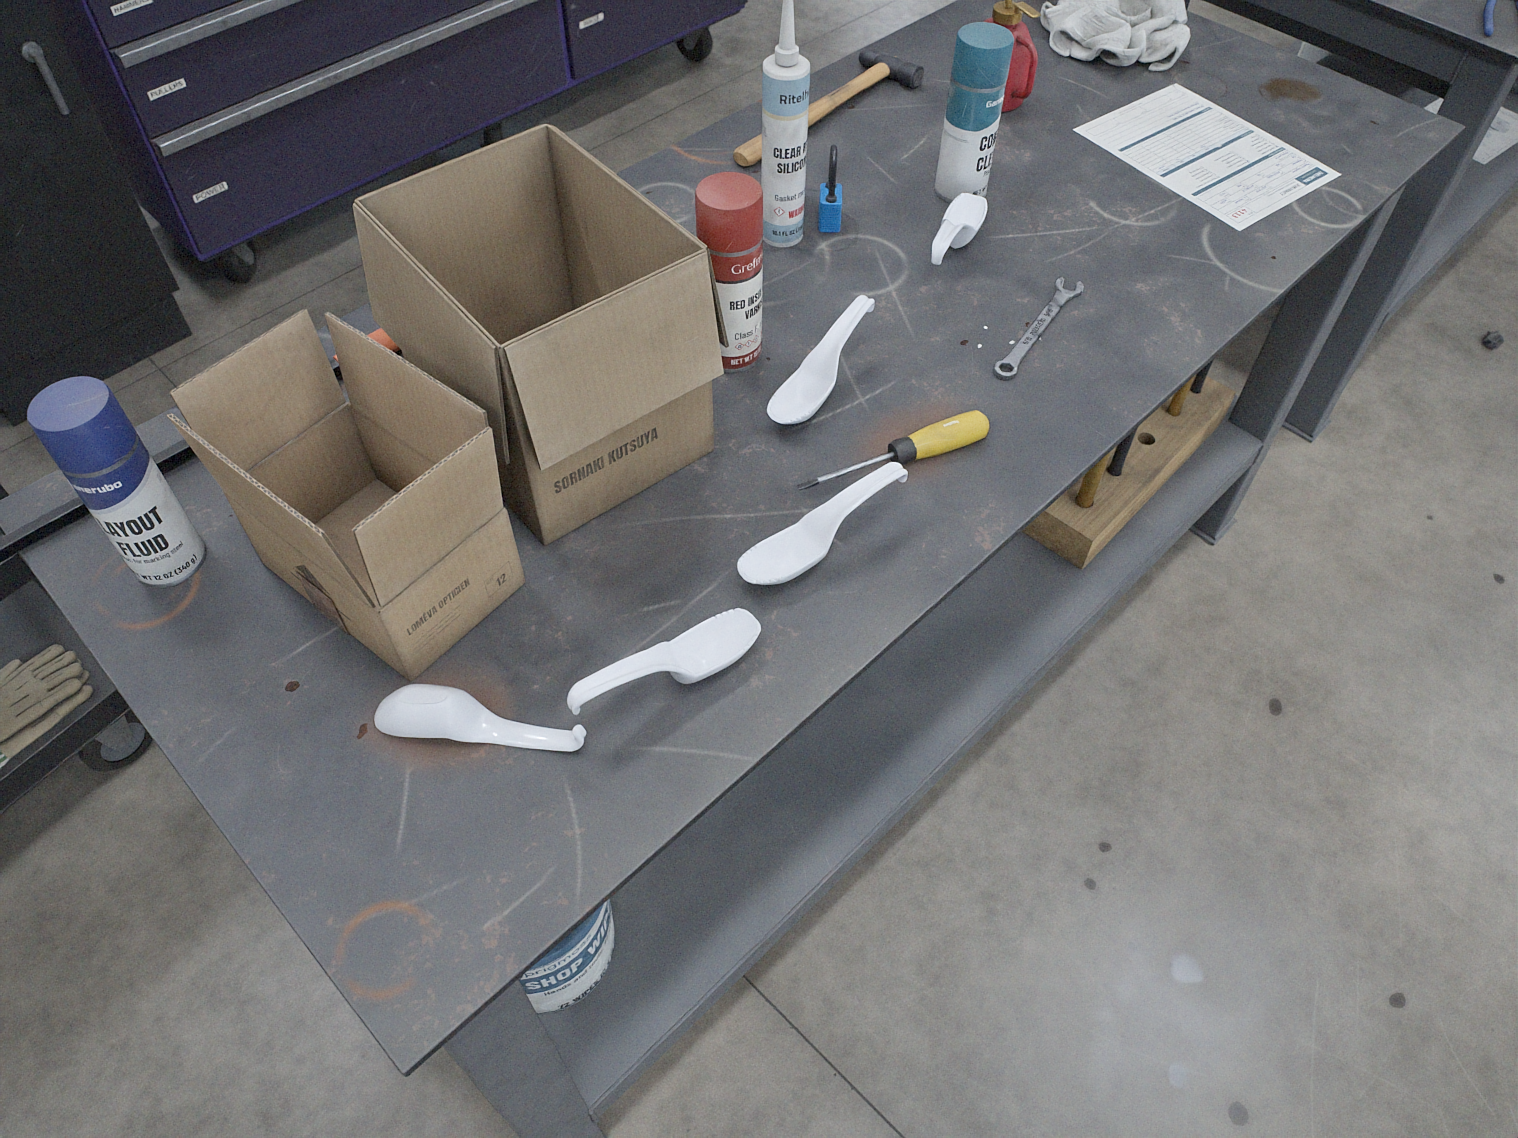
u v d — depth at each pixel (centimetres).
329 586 90.2
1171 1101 153.4
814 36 337.2
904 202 137.2
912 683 162.4
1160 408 187.7
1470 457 230.9
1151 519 182.3
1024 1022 159.9
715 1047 157.4
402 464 100.4
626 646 96.3
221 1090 152.6
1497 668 198.4
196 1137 148.8
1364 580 210.4
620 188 97.8
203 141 223.7
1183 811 180.6
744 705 92.9
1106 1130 151.0
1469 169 243.0
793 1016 160.2
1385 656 199.7
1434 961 165.6
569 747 89.1
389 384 91.9
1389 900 171.5
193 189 228.0
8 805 161.0
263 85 226.0
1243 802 181.7
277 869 83.5
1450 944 167.2
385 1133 149.7
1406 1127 151.2
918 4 351.2
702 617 98.3
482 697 93.0
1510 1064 156.3
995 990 162.7
